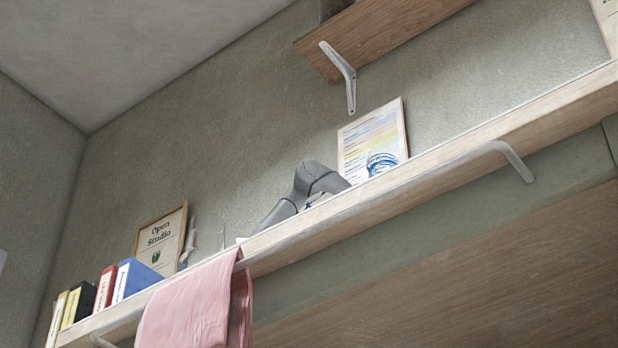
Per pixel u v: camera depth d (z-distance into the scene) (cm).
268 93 273.4
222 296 103.8
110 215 296.8
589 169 90.9
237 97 285.7
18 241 295.9
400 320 126.4
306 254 113.4
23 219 302.2
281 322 127.0
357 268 105.8
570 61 191.4
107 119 345.1
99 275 277.1
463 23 226.3
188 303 107.5
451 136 203.2
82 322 132.6
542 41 201.5
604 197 103.9
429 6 229.1
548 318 125.8
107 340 131.3
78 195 324.1
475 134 98.5
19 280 288.9
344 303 122.8
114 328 120.1
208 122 289.0
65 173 331.0
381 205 105.3
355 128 226.8
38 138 326.4
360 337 130.3
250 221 238.1
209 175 267.8
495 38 213.8
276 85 273.0
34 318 287.4
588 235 109.9
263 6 300.8
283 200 162.3
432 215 102.5
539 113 93.6
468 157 92.2
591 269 115.9
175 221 260.7
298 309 110.7
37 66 323.1
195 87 311.5
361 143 221.2
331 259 110.0
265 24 303.7
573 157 93.3
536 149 97.3
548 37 200.9
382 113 222.8
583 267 115.5
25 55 318.9
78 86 331.0
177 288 112.7
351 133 226.7
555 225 108.3
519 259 114.1
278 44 288.4
